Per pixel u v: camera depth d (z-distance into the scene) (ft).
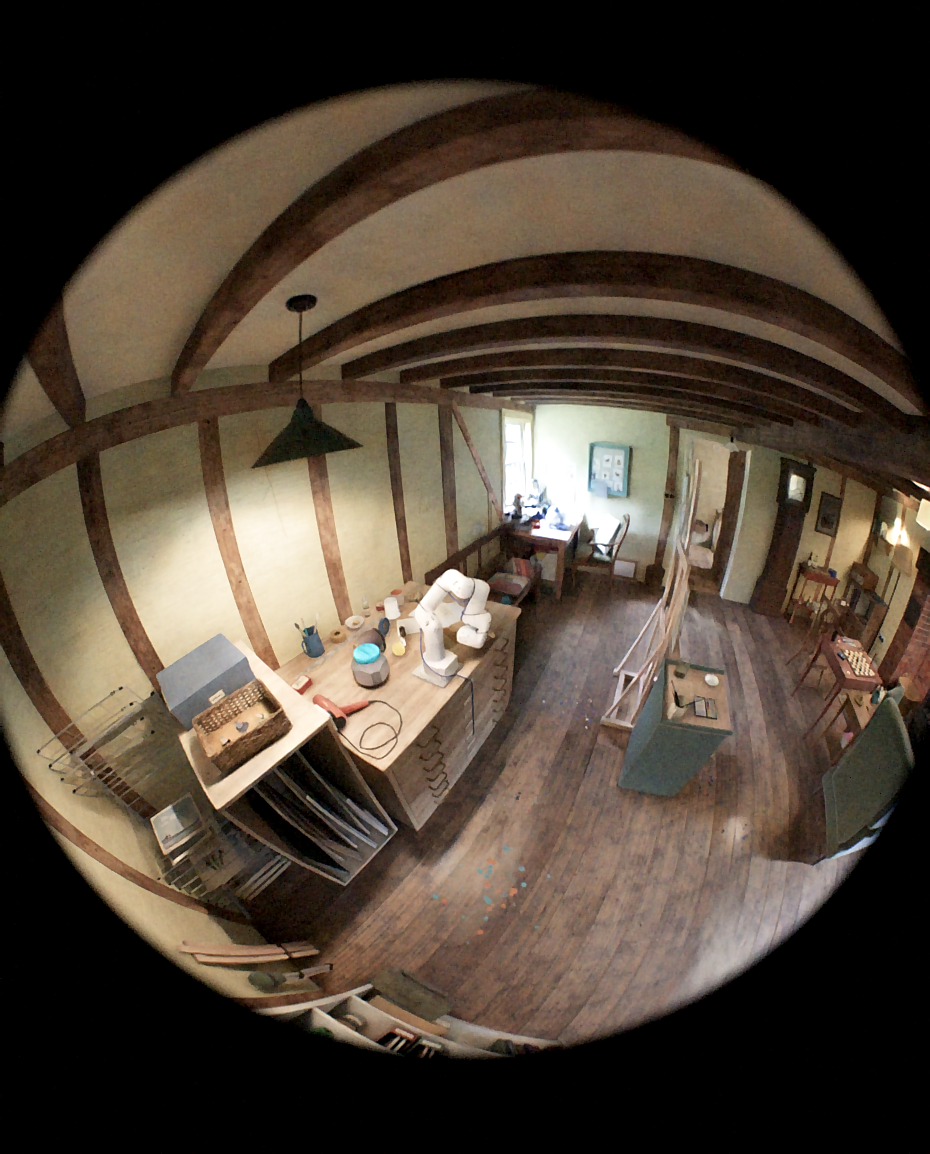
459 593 4.080
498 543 11.499
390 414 5.658
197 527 3.010
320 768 4.532
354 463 5.238
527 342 3.053
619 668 7.442
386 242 1.172
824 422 2.428
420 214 0.906
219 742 2.120
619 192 0.517
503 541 11.331
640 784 4.202
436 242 1.246
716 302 1.013
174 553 2.756
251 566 3.871
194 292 0.896
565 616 10.595
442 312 2.055
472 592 4.172
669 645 5.120
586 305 2.216
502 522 11.366
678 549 5.318
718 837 2.828
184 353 1.590
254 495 3.706
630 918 2.046
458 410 7.607
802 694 4.940
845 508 5.564
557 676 7.977
